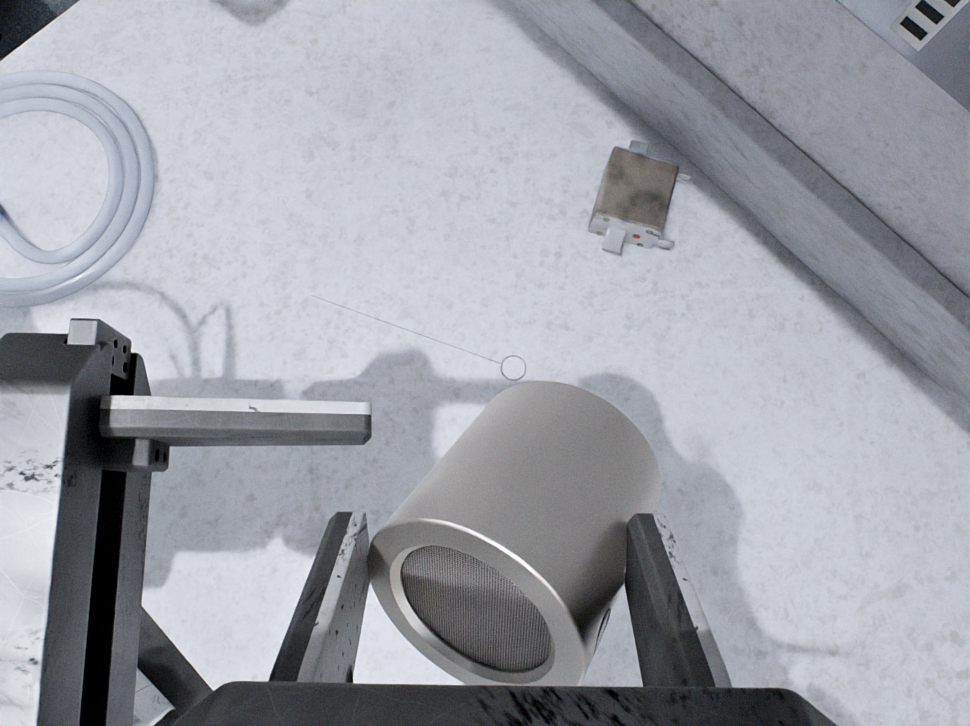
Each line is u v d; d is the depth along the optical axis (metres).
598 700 0.103
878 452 0.426
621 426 0.183
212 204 0.456
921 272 0.388
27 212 0.454
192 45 0.481
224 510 0.416
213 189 0.458
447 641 0.177
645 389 0.433
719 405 0.432
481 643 0.169
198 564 0.409
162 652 1.081
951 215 0.356
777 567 0.412
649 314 0.443
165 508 0.415
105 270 0.446
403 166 0.463
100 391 0.153
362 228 0.454
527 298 0.445
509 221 0.455
